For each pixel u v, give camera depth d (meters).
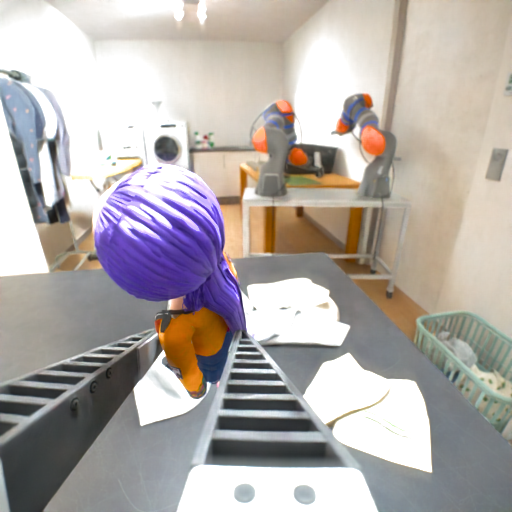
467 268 1.605
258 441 0.063
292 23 3.626
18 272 1.289
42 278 0.829
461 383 1.280
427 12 1.764
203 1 2.939
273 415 0.073
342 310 0.681
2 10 2.031
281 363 0.530
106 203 0.084
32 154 1.595
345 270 2.701
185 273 0.086
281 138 1.906
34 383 0.086
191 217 0.082
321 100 3.358
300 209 4.227
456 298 1.698
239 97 4.789
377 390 0.449
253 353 0.119
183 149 4.359
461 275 1.651
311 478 0.051
